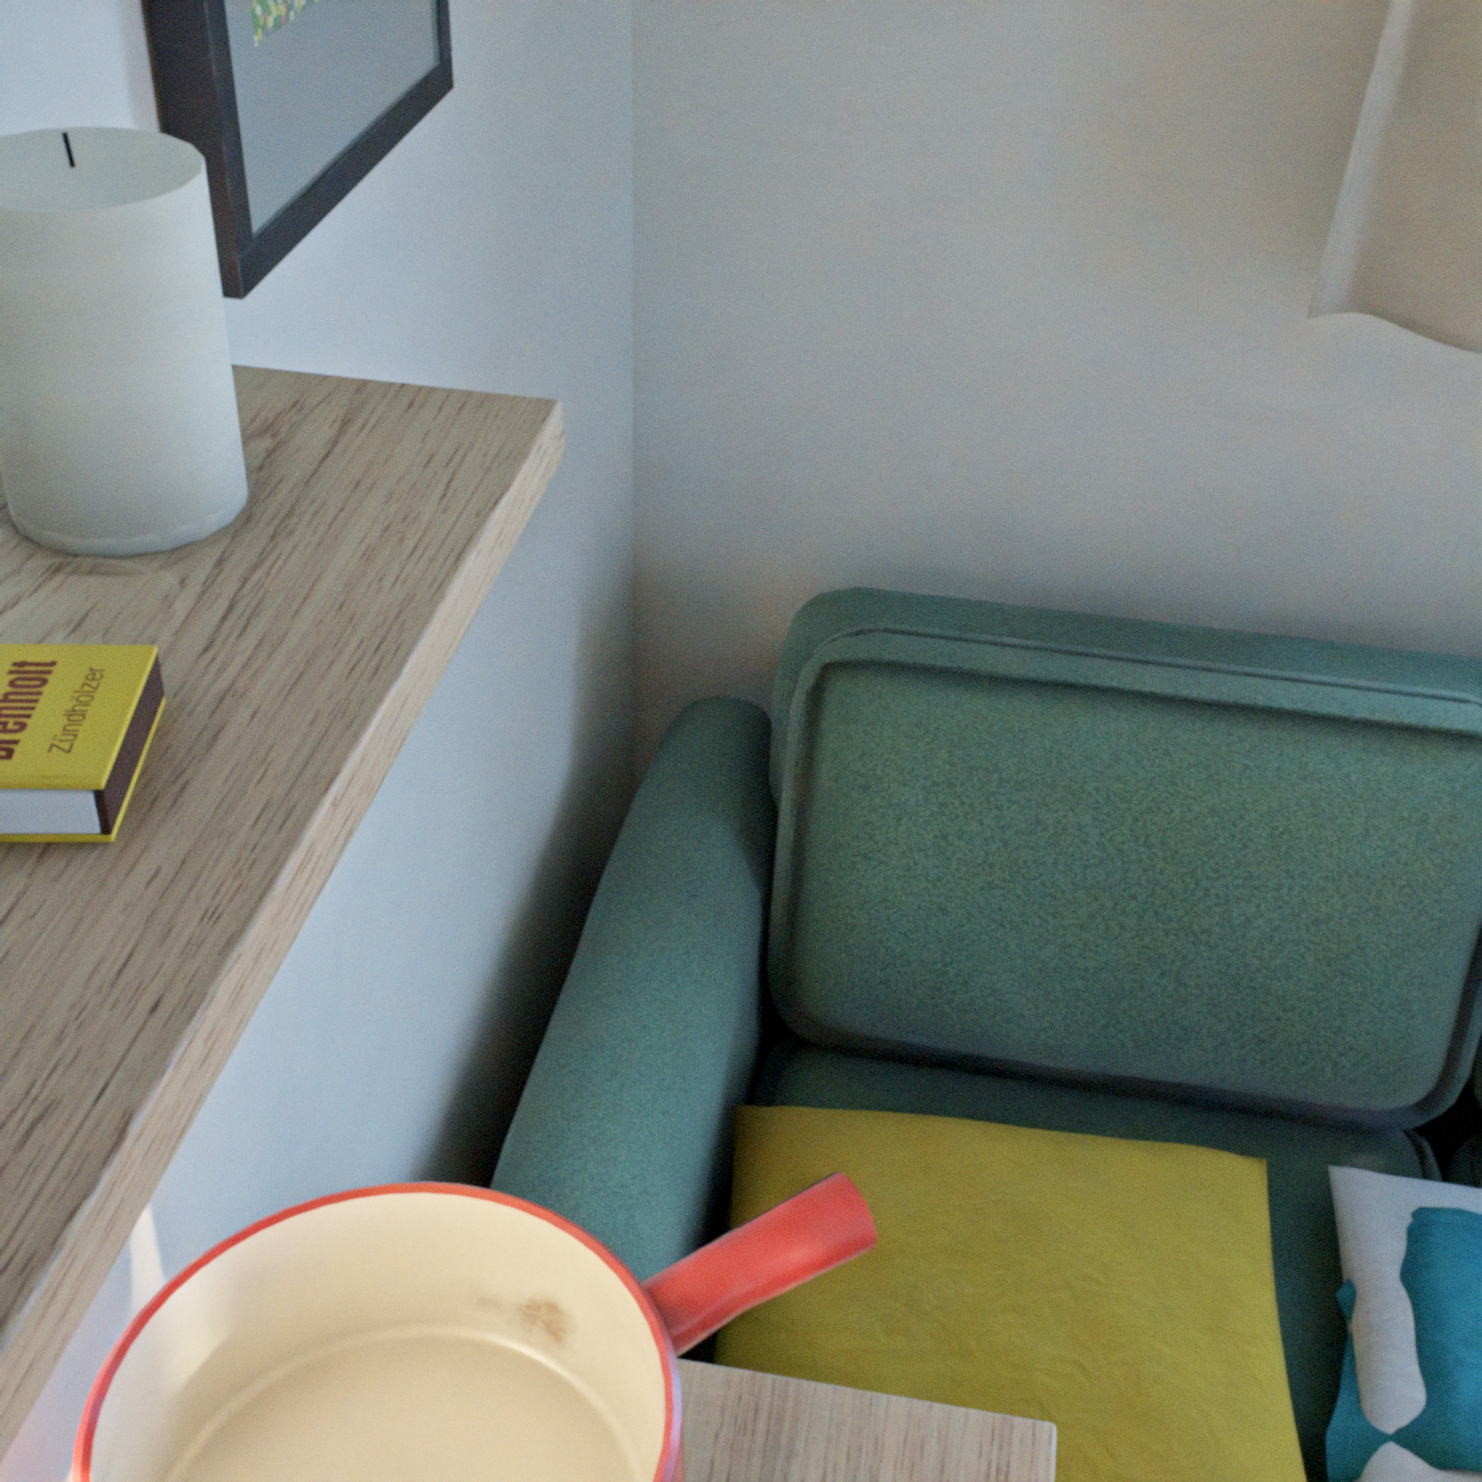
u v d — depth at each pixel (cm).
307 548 56.4
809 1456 91.9
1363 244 148.3
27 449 54.1
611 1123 132.0
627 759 195.8
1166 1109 162.6
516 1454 77.1
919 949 154.5
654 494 181.4
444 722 128.3
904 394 171.6
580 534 161.9
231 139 78.0
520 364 136.3
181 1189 93.4
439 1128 140.0
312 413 63.6
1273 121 153.6
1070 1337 126.7
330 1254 79.0
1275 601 176.5
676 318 171.3
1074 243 161.6
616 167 158.6
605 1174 128.4
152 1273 91.3
